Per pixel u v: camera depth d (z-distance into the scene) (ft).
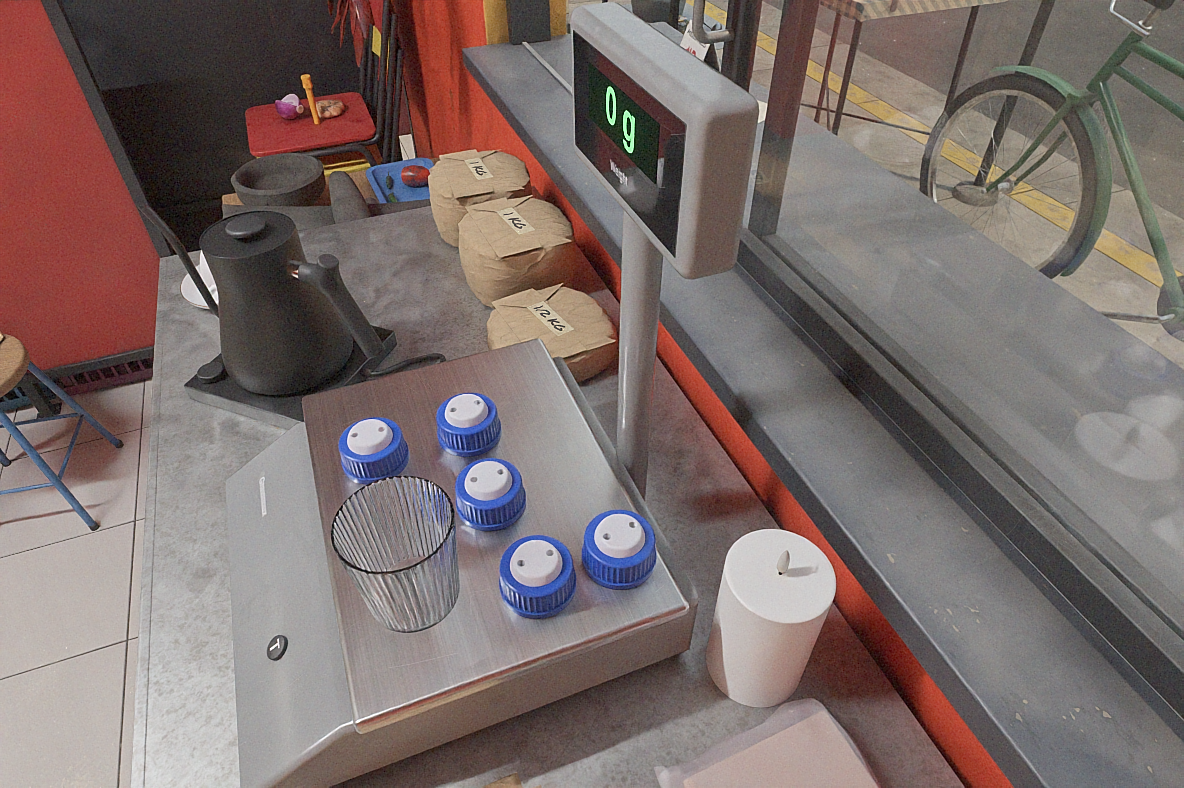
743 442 2.415
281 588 1.844
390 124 6.501
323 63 7.337
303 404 2.153
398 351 2.860
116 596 5.436
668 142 1.243
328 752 1.552
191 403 2.654
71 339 6.480
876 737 1.781
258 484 2.121
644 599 1.673
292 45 7.130
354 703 1.504
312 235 3.492
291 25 7.019
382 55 6.114
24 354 5.347
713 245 1.302
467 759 1.751
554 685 1.738
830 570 1.649
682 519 2.263
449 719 1.655
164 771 1.733
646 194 1.384
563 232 2.976
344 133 6.500
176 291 3.165
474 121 4.986
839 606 2.106
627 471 2.072
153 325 6.679
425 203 5.023
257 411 2.544
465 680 1.537
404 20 6.652
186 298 3.030
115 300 6.405
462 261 3.117
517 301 2.839
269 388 2.536
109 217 5.956
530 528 1.819
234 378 2.568
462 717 1.672
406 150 10.864
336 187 4.638
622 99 1.371
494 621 1.635
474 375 2.235
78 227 5.917
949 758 1.795
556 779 1.717
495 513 1.777
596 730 1.799
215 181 7.678
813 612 1.572
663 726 1.805
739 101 1.148
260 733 1.634
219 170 7.621
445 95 5.725
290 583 1.836
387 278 3.224
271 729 1.624
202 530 2.244
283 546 1.923
